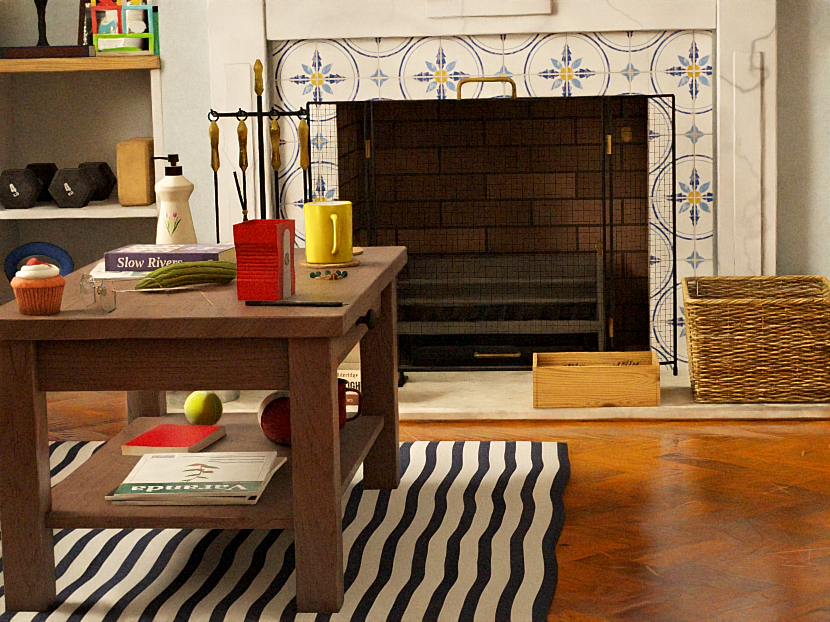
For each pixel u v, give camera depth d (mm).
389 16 4576
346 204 3355
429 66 4606
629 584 3016
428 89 4614
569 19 4537
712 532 3306
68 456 3974
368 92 4628
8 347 2876
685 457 3871
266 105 4627
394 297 3621
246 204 4534
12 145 5101
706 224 4595
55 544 3306
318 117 4647
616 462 3842
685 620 2830
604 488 3633
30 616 2903
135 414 3659
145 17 4923
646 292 4992
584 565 3126
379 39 4609
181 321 2826
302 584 2882
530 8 4532
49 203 4948
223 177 4658
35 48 4742
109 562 3186
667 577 3048
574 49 4569
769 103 4514
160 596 2988
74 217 4750
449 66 4602
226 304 2942
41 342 2891
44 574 2921
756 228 4550
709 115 4560
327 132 4650
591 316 4784
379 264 3382
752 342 4558
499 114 4967
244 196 4529
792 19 4525
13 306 2977
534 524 3337
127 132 5086
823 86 4538
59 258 4904
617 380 4218
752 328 4190
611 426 4181
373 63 4618
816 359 4190
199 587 3029
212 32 4614
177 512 2932
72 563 3186
